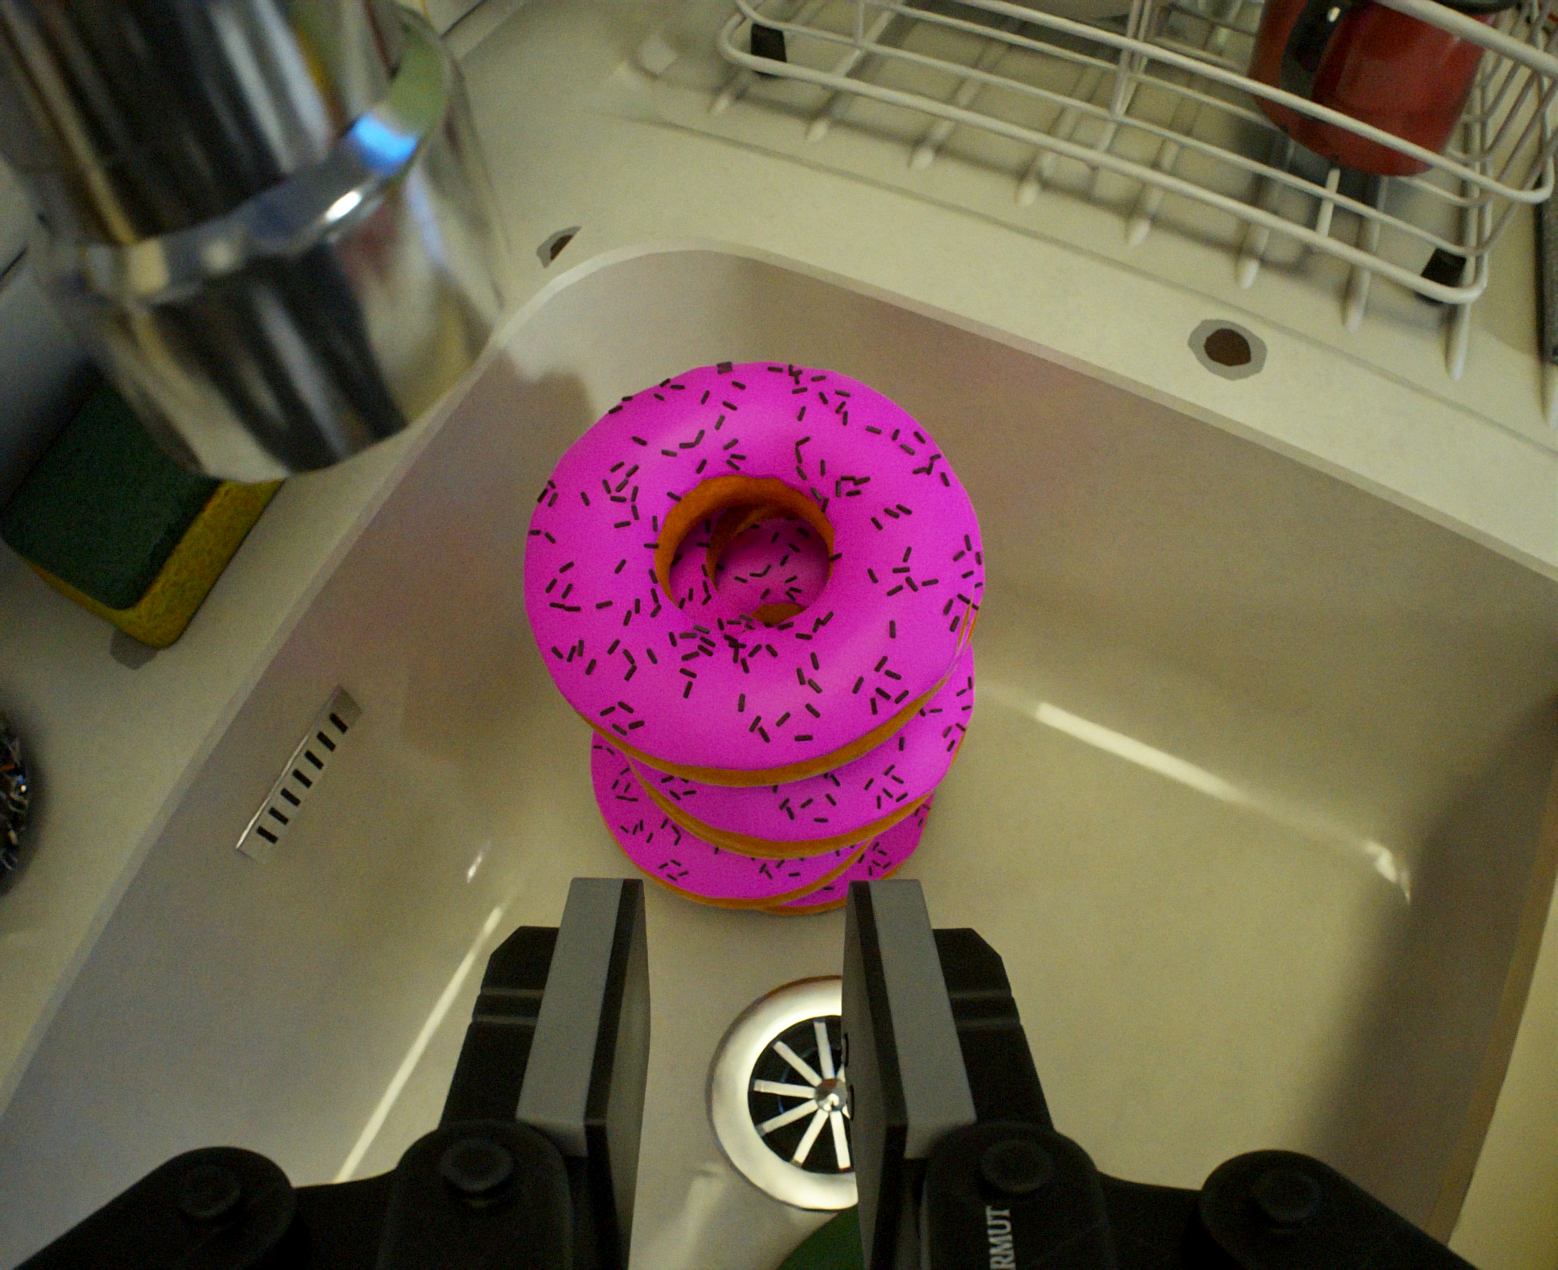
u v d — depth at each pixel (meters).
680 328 0.396
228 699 0.292
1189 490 0.351
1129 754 0.446
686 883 0.370
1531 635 0.316
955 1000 0.097
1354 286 0.351
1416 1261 0.058
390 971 0.405
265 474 0.051
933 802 0.445
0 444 0.308
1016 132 0.355
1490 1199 0.231
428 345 0.050
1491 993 0.347
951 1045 0.086
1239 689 0.420
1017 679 0.460
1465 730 0.369
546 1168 0.071
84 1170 0.274
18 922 0.261
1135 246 0.364
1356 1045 0.384
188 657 0.298
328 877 0.360
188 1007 0.307
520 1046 0.090
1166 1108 0.381
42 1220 0.253
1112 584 0.409
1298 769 0.429
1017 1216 0.067
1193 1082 0.385
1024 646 0.457
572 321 0.373
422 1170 0.069
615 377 0.405
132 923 0.275
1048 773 0.447
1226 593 0.381
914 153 0.387
